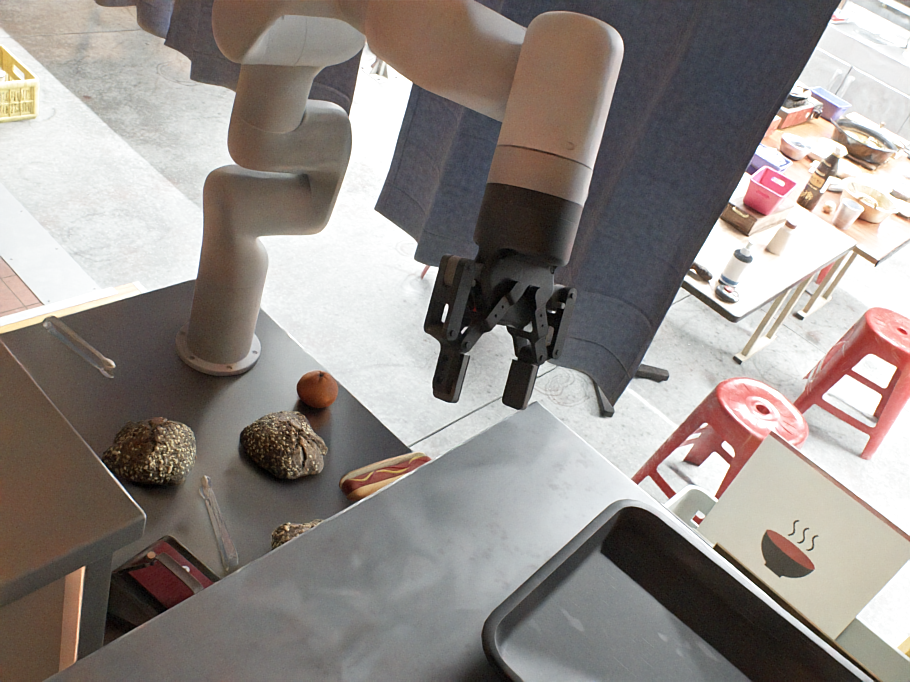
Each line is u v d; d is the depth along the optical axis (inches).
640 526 30.71
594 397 128.11
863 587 48.12
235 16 35.53
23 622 37.90
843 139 149.78
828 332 164.28
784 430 103.76
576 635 26.69
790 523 49.98
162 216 130.32
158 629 23.06
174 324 54.65
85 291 113.18
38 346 50.00
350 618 24.98
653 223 49.89
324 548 26.51
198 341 51.88
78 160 134.79
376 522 27.84
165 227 128.52
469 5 26.27
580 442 33.66
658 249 50.34
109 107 149.12
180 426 46.75
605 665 26.18
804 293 173.51
